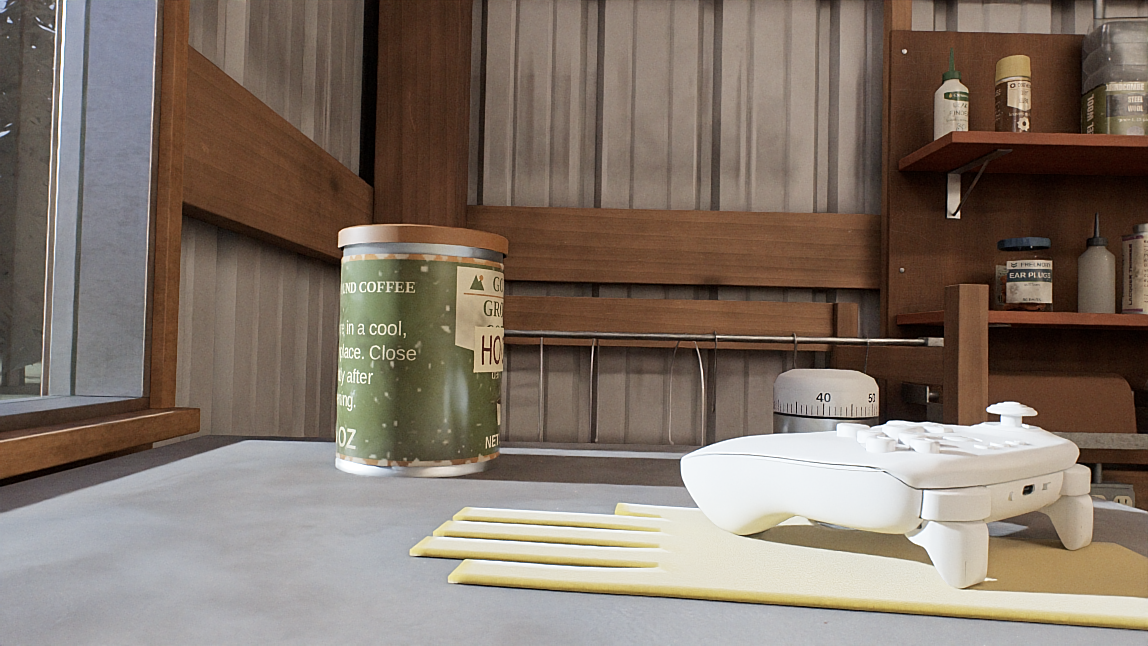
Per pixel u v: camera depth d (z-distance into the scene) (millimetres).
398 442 402
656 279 1388
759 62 1437
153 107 549
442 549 257
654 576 233
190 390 738
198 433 756
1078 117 1347
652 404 1420
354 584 226
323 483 381
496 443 441
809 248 1390
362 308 412
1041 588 230
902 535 291
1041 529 317
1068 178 1344
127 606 204
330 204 1034
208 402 776
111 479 379
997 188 1344
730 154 1432
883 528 235
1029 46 1350
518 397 1419
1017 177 1344
